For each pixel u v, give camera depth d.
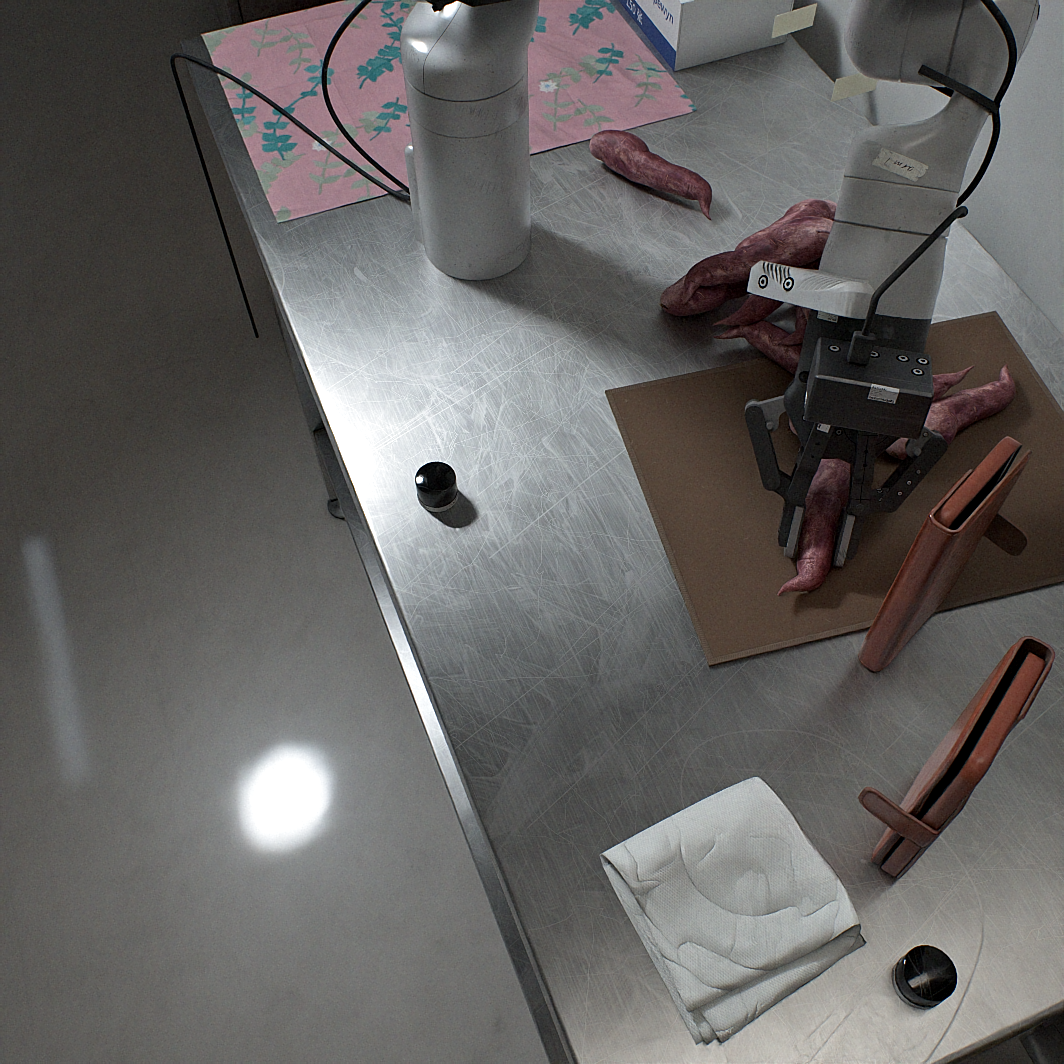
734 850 0.651
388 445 0.844
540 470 0.829
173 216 2.175
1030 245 0.939
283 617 1.680
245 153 1.034
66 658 1.647
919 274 0.672
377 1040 1.356
